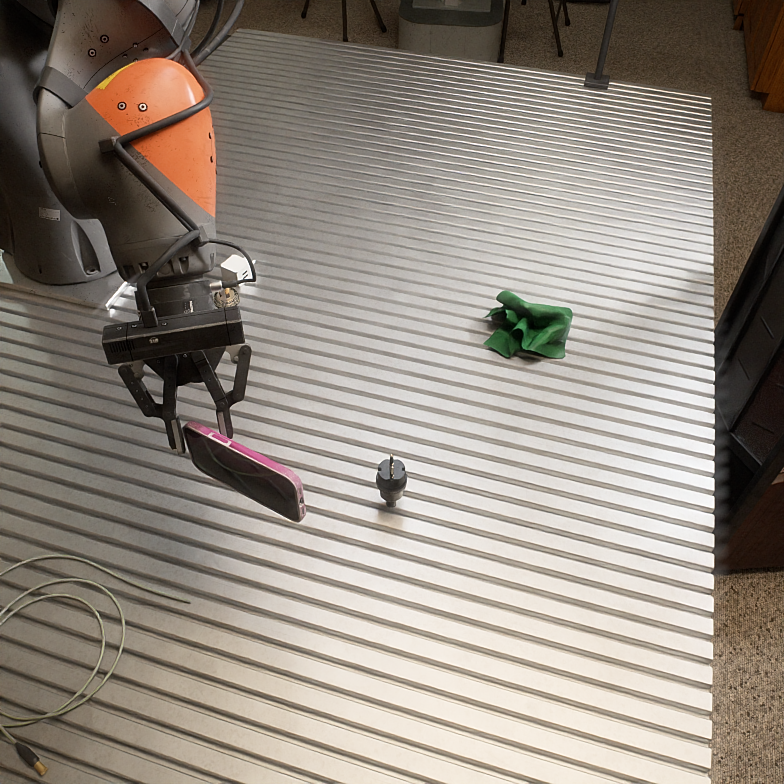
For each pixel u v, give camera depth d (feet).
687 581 2.950
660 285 4.215
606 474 3.303
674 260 4.356
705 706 2.616
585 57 11.545
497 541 3.068
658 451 3.393
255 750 2.506
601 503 3.222
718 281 7.830
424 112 5.539
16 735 2.526
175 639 2.808
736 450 4.628
